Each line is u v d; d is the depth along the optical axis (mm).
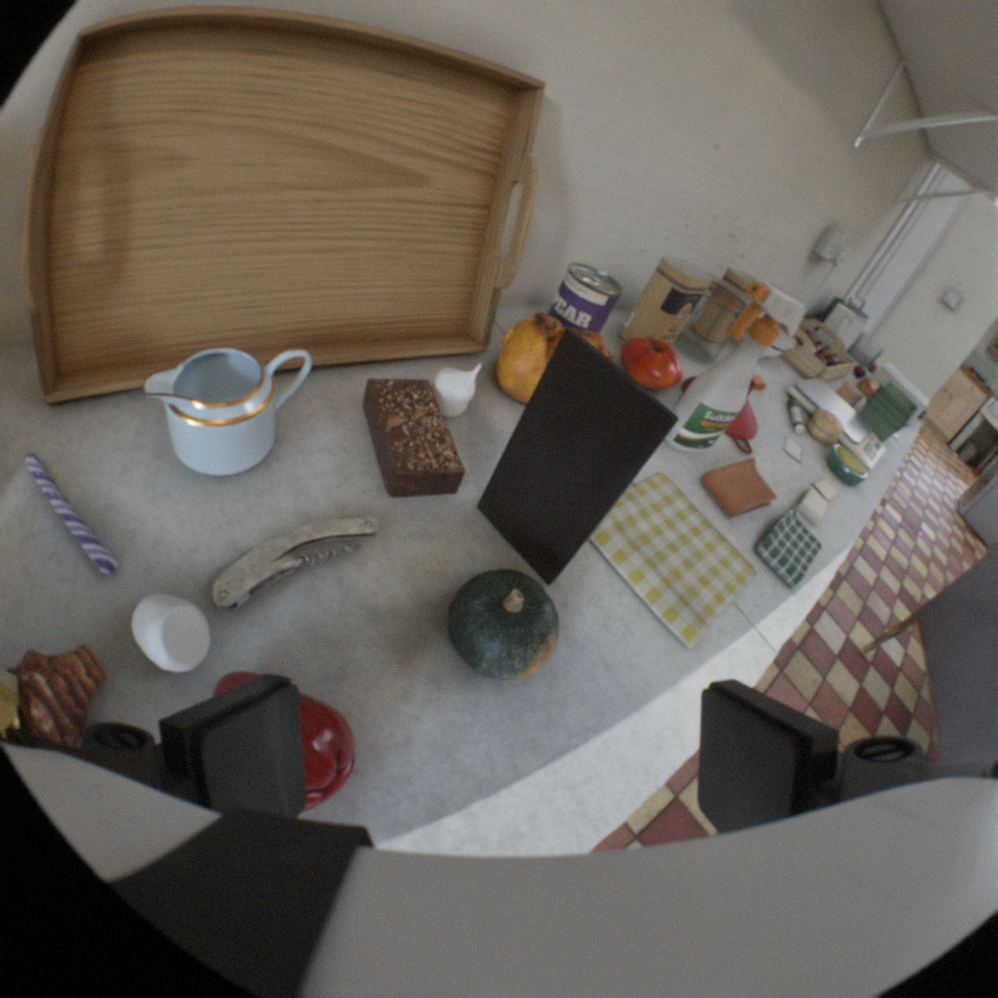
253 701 65
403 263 451
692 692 329
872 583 1953
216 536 263
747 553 483
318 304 411
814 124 764
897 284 2372
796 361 1061
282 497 308
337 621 265
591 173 580
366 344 453
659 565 409
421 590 307
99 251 246
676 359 641
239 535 272
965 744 851
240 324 366
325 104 319
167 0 170
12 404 217
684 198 724
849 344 1309
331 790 175
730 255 943
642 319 699
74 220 217
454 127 408
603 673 315
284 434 348
